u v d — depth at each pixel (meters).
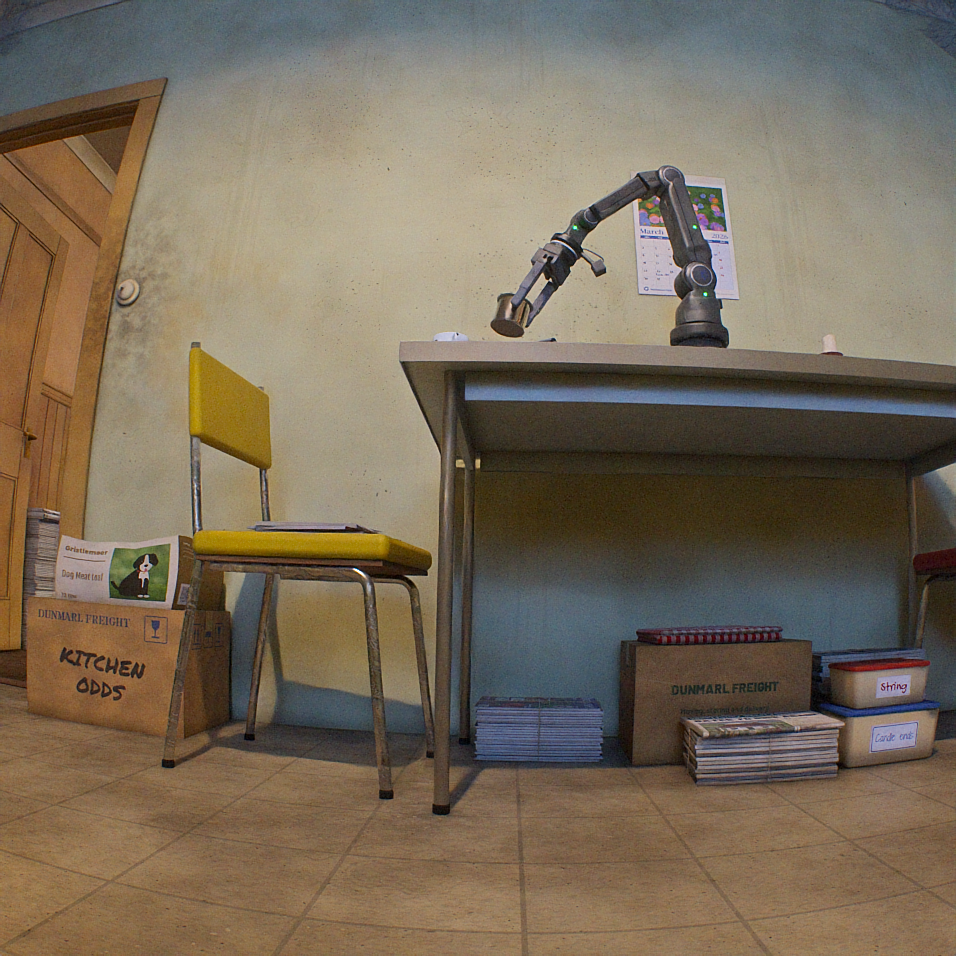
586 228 1.421
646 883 0.802
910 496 1.829
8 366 2.885
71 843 0.775
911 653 1.562
